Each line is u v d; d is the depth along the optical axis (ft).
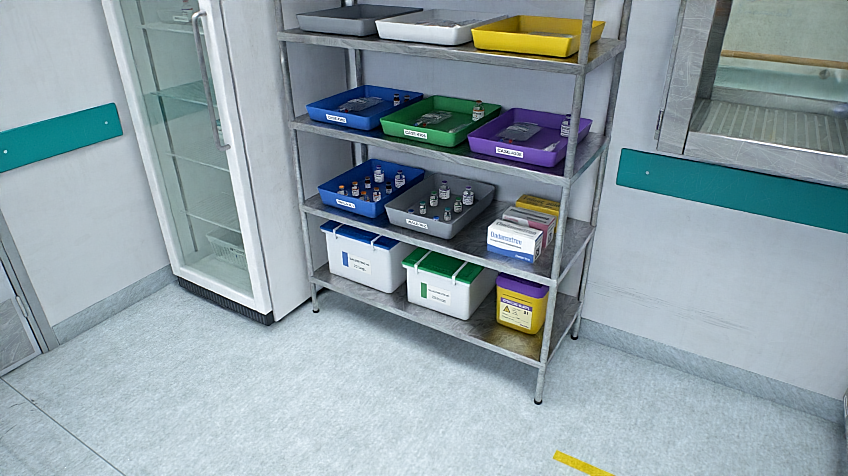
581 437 6.097
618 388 6.755
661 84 5.724
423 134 5.899
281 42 6.246
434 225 6.358
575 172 5.222
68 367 7.088
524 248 5.912
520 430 6.191
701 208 6.044
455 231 6.426
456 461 5.828
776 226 5.710
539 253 6.071
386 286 7.378
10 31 6.063
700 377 6.908
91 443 6.015
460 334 6.711
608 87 6.023
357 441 6.063
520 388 6.768
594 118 6.251
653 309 6.875
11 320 6.844
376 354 7.327
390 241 7.131
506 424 6.269
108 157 7.433
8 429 6.171
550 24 5.889
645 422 6.276
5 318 6.776
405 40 5.551
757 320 6.234
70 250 7.295
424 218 6.380
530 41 4.866
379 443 6.039
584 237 6.447
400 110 6.458
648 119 5.943
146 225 8.204
